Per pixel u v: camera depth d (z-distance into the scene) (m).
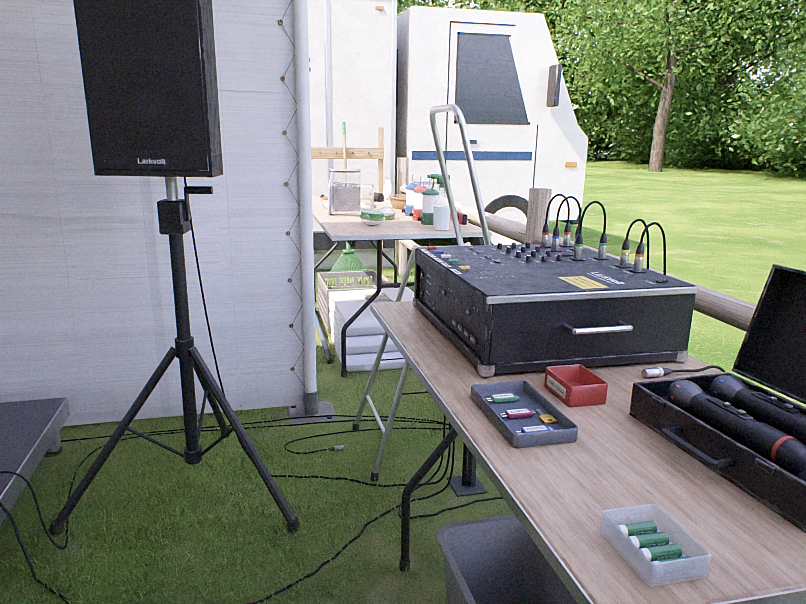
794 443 0.830
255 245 2.551
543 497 0.827
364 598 1.670
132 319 2.514
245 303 2.605
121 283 2.468
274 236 2.560
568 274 1.368
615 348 1.275
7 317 2.402
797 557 0.721
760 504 0.822
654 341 1.293
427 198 3.110
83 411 2.561
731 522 0.782
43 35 2.194
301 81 2.364
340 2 5.069
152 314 2.527
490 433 1.001
